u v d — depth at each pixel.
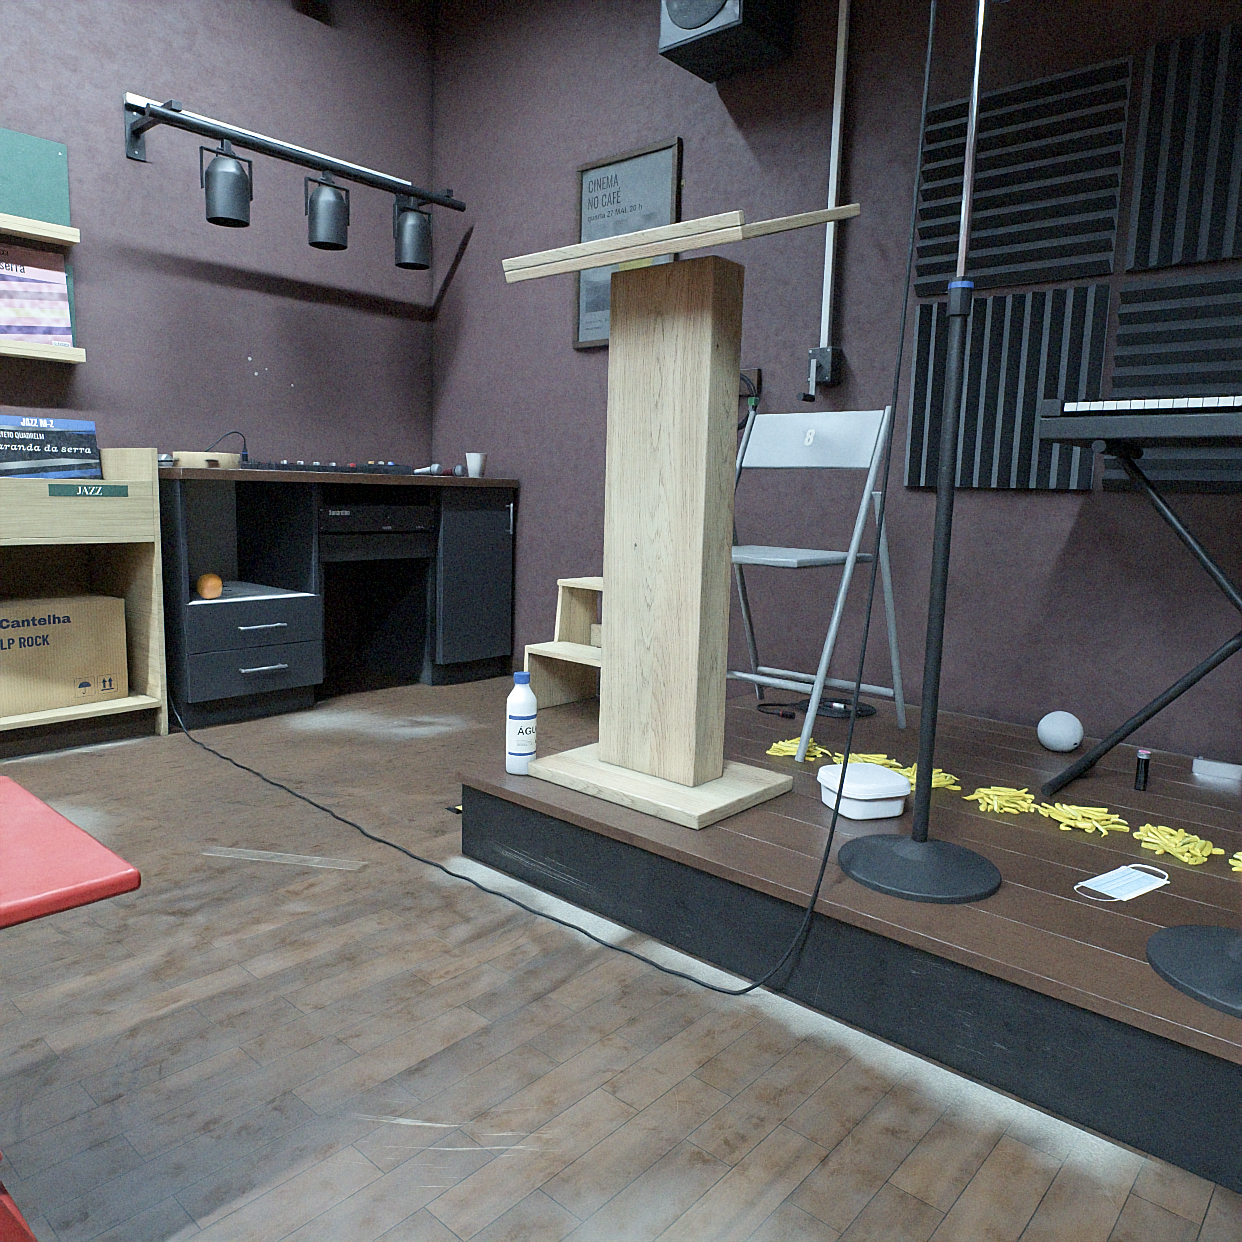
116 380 3.071
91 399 3.021
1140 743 2.291
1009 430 2.414
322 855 1.928
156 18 3.040
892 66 2.561
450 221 3.846
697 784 1.783
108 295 3.025
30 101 2.806
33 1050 1.251
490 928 1.632
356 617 3.859
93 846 0.801
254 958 1.507
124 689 2.783
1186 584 2.197
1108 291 2.242
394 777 2.450
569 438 3.497
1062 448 2.322
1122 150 2.196
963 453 2.483
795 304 2.820
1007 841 1.624
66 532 2.523
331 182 3.229
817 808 1.767
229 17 3.212
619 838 1.636
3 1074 1.200
